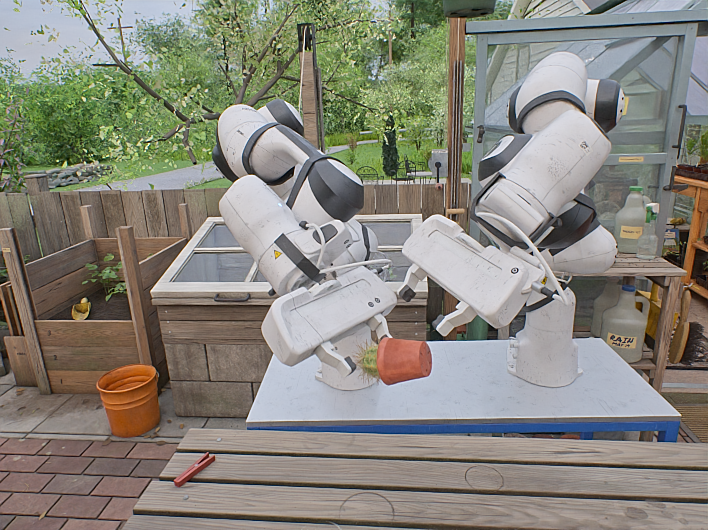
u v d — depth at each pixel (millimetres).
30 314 2403
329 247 640
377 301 657
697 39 3184
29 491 1867
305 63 2514
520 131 858
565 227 663
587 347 1354
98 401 2459
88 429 2235
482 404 1107
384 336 634
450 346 1389
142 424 2173
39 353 2467
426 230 662
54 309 2596
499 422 1060
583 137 564
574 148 563
